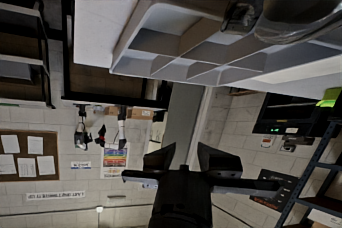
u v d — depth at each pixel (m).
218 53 0.225
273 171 1.915
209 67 0.256
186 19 0.176
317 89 0.422
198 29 0.178
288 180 1.783
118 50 0.227
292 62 0.215
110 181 2.393
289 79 0.356
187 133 2.711
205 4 0.126
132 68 0.287
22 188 2.111
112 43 0.246
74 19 0.195
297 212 1.717
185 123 2.772
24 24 1.347
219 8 0.129
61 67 1.737
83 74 1.810
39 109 1.830
